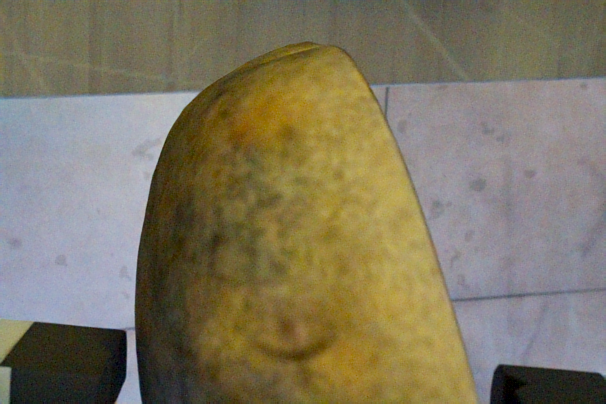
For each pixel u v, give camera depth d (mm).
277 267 91
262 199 93
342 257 89
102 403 103
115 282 1154
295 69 101
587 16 335
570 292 1316
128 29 297
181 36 302
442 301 87
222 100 104
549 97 1241
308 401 88
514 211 1267
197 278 95
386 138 92
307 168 93
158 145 1128
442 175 1229
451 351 87
